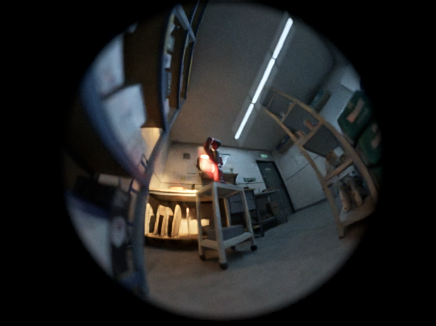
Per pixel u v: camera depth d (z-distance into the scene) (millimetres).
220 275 311
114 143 169
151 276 186
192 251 781
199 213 830
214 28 595
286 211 2152
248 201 1369
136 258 156
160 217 1060
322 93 1220
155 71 326
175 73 645
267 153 3545
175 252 689
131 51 154
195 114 2053
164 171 1956
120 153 201
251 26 531
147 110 517
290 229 897
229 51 999
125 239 176
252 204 1350
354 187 226
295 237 582
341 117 233
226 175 2169
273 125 2557
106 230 98
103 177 359
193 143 2773
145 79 341
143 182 363
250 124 2484
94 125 88
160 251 630
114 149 171
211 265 453
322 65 769
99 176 300
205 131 2515
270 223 1789
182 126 2260
